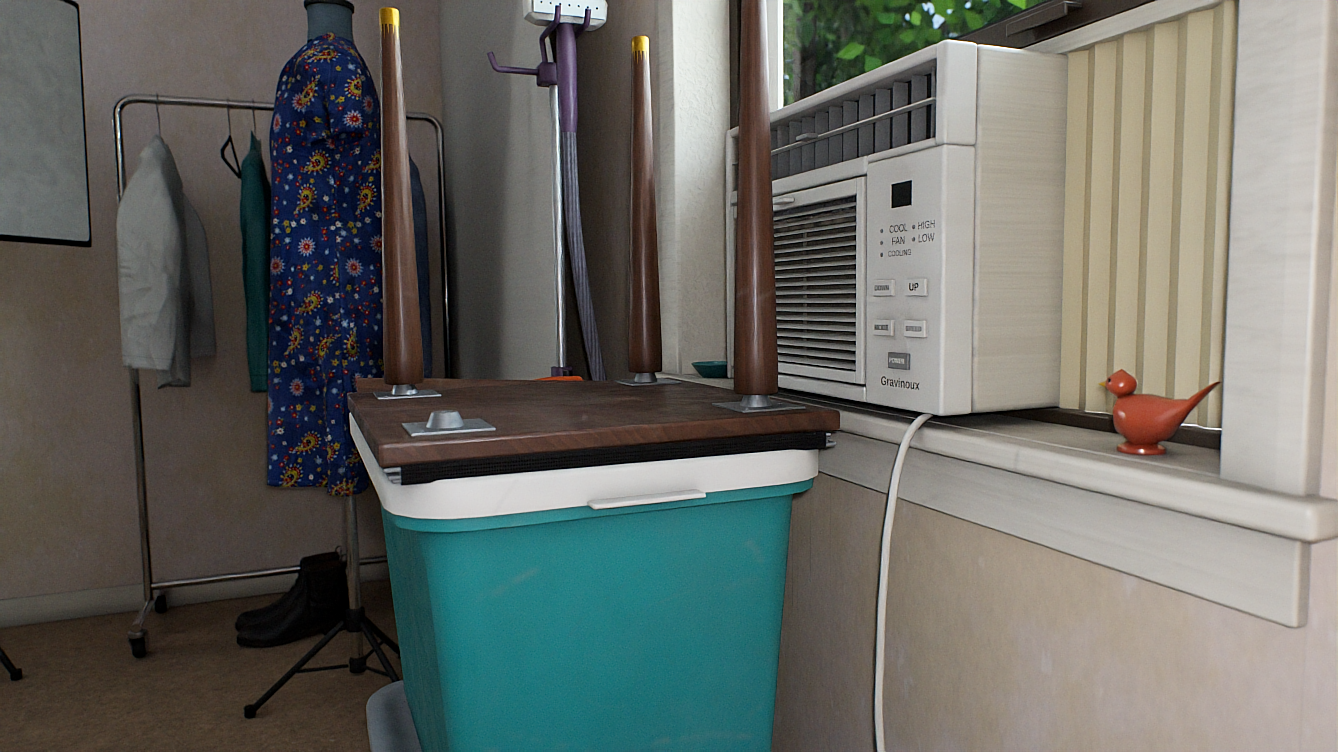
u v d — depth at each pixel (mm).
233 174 2762
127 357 2232
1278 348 516
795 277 1029
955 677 818
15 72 2076
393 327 1003
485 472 710
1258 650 551
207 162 2732
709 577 819
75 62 2255
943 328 762
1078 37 772
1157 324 725
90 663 2346
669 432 775
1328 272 500
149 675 2264
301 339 1884
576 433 741
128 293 2222
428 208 2992
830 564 1011
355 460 1865
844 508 979
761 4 831
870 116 887
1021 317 793
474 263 2349
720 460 781
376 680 2217
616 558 778
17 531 2618
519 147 1672
